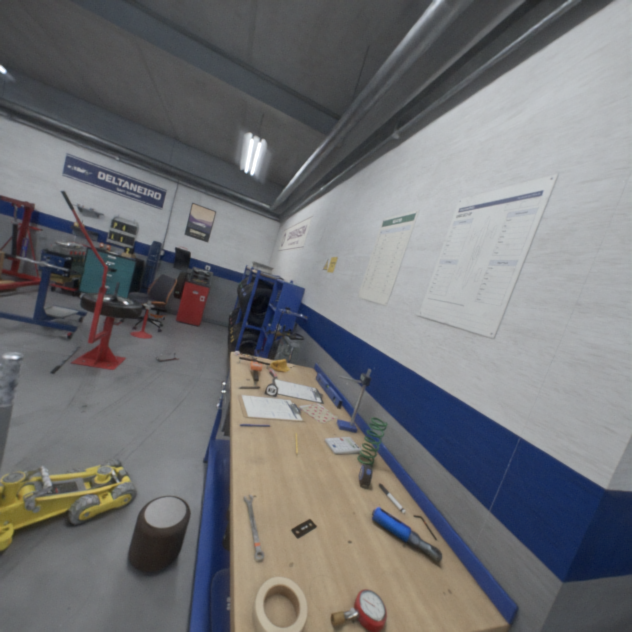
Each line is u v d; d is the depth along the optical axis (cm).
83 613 116.9
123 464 195.8
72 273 370.9
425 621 66.5
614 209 74.5
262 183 633.3
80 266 392.9
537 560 71.0
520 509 77.1
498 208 108.0
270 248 667.0
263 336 386.1
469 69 136.8
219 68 287.9
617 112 79.5
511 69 120.0
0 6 322.3
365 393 160.6
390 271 167.9
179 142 571.7
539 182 95.3
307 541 77.4
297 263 401.1
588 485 65.8
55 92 502.2
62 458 185.5
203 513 155.5
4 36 383.9
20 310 396.3
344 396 182.0
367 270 195.6
